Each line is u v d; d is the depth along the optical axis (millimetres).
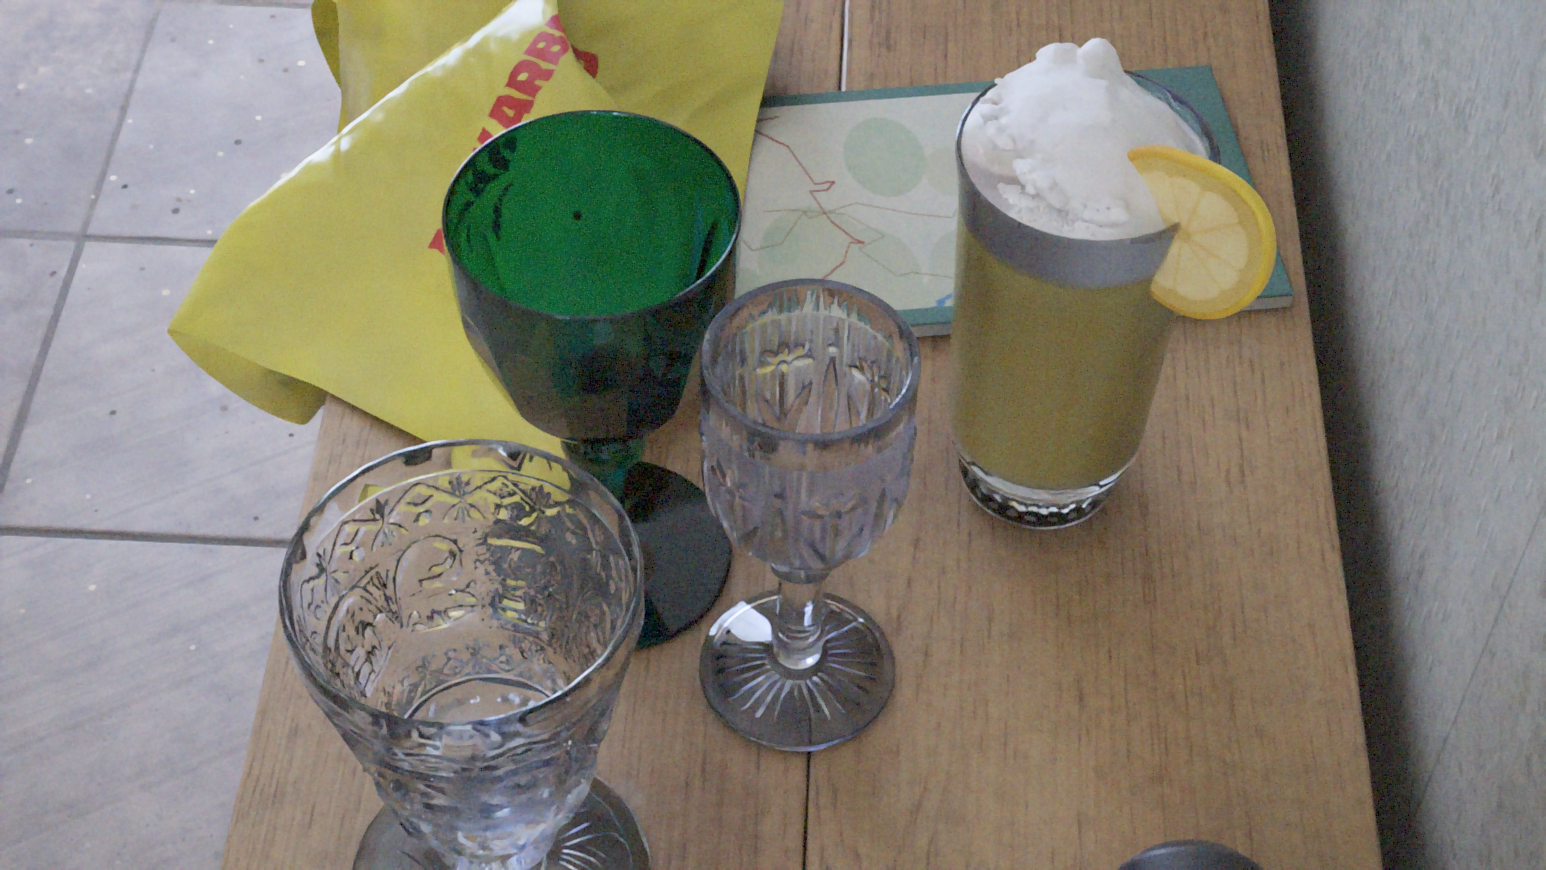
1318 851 689
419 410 781
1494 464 666
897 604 743
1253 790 701
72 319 1910
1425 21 768
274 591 1738
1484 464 676
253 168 2025
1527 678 626
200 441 1829
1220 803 698
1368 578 809
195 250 1962
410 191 817
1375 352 815
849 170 859
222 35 2136
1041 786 701
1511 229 661
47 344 1893
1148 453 785
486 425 769
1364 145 847
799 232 839
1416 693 738
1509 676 642
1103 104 661
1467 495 692
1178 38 920
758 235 837
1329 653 734
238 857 682
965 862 684
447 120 819
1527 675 626
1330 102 909
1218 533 763
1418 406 753
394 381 791
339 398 795
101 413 1846
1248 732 715
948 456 783
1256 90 901
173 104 2076
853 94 886
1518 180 656
